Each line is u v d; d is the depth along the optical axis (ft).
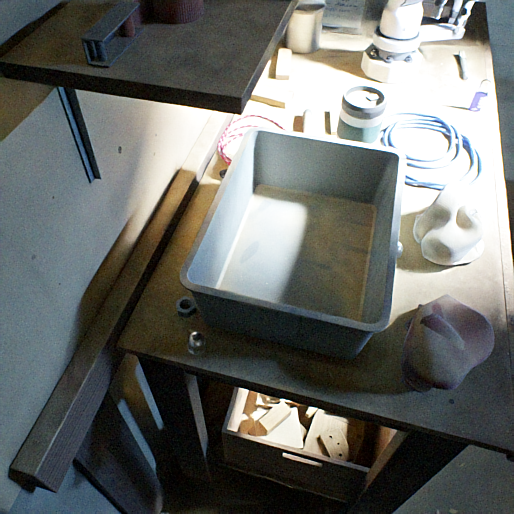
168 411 3.291
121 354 2.548
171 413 3.306
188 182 3.082
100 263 2.360
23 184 1.674
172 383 2.869
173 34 1.537
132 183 2.522
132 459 3.292
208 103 1.338
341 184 3.013
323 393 2.252
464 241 2.603
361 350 2.400
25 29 1.525
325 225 2.945
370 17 4.851
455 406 2.210
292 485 4.297
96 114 2.039
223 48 1.474
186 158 3.245
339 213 3.012
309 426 4.617
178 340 2.441
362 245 2.837
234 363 2.356
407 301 2.591
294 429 4.329
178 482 4.617
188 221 2.991
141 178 2.619
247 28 1.561
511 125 8.379
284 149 2.950
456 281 2.677
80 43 1.501
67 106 1.811
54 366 2.138
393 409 2.202
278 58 4.208
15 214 1.666
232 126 3.644
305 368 2.336
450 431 2.135
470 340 2.250
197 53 1.455
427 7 4.834
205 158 3.272
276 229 2.925
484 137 3.538
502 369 2.329
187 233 2.925
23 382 1.928
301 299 2.587
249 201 3.066
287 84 4.030
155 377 2.872
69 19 1.612
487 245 2.850
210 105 1.341
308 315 2.035
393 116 3.719
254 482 4.614
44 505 2.319
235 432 3.824
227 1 1.699
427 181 3.146
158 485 4.130
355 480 3.843
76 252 2.117
